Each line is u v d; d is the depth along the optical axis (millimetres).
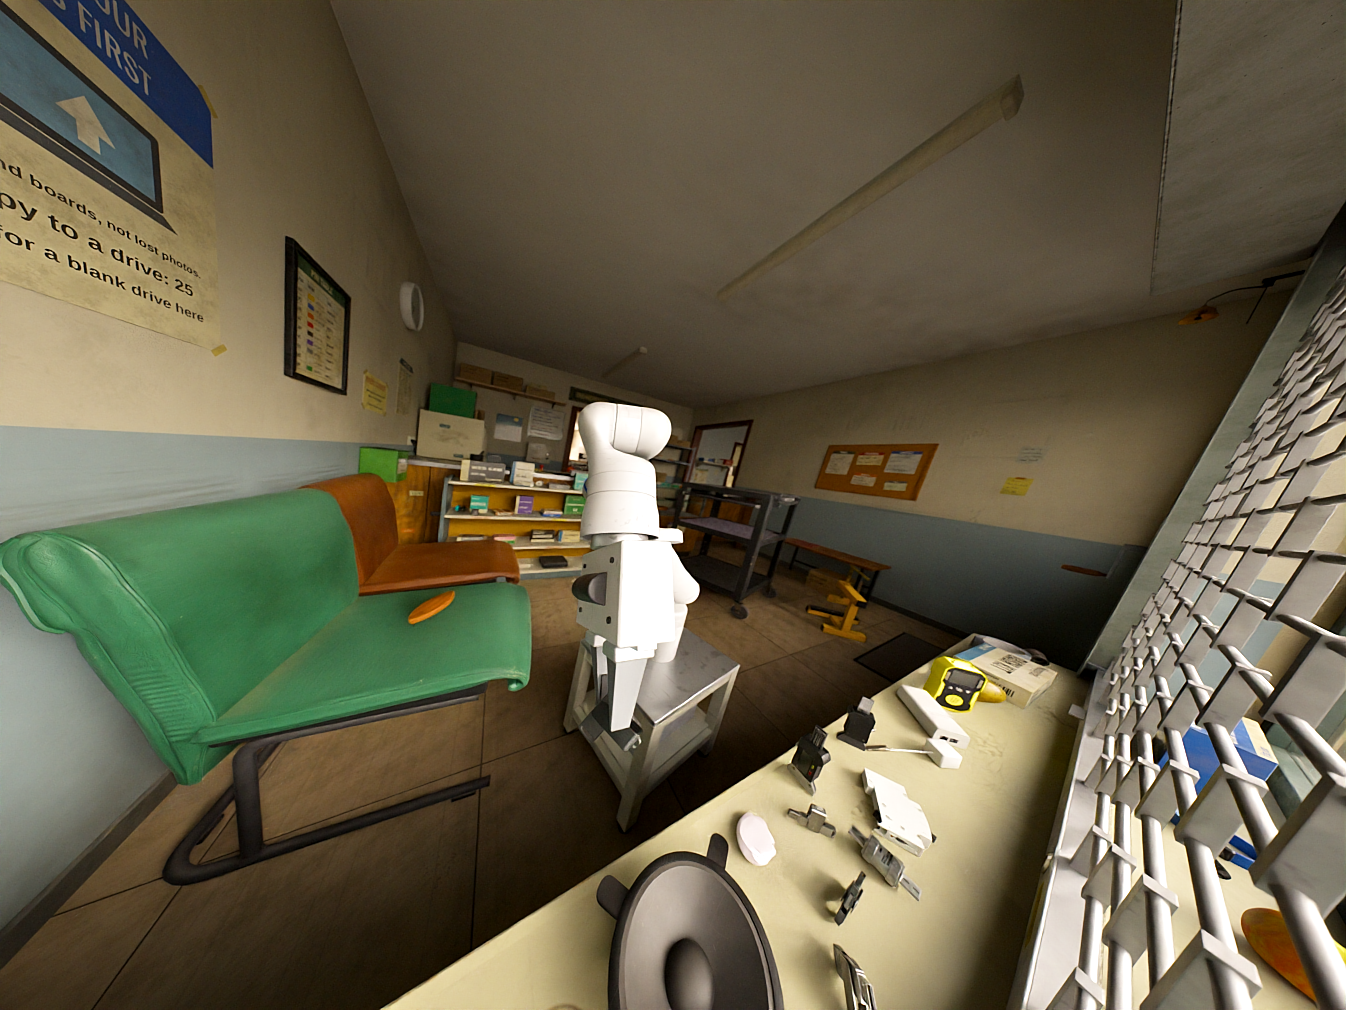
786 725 1027
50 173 367
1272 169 508
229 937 463
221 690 466
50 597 346
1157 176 909
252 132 618
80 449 429
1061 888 296
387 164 1191
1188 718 274
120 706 523
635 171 1114
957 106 814
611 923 258
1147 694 707
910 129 877
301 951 459
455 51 843
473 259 1773
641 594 190
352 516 892
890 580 2309
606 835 655
